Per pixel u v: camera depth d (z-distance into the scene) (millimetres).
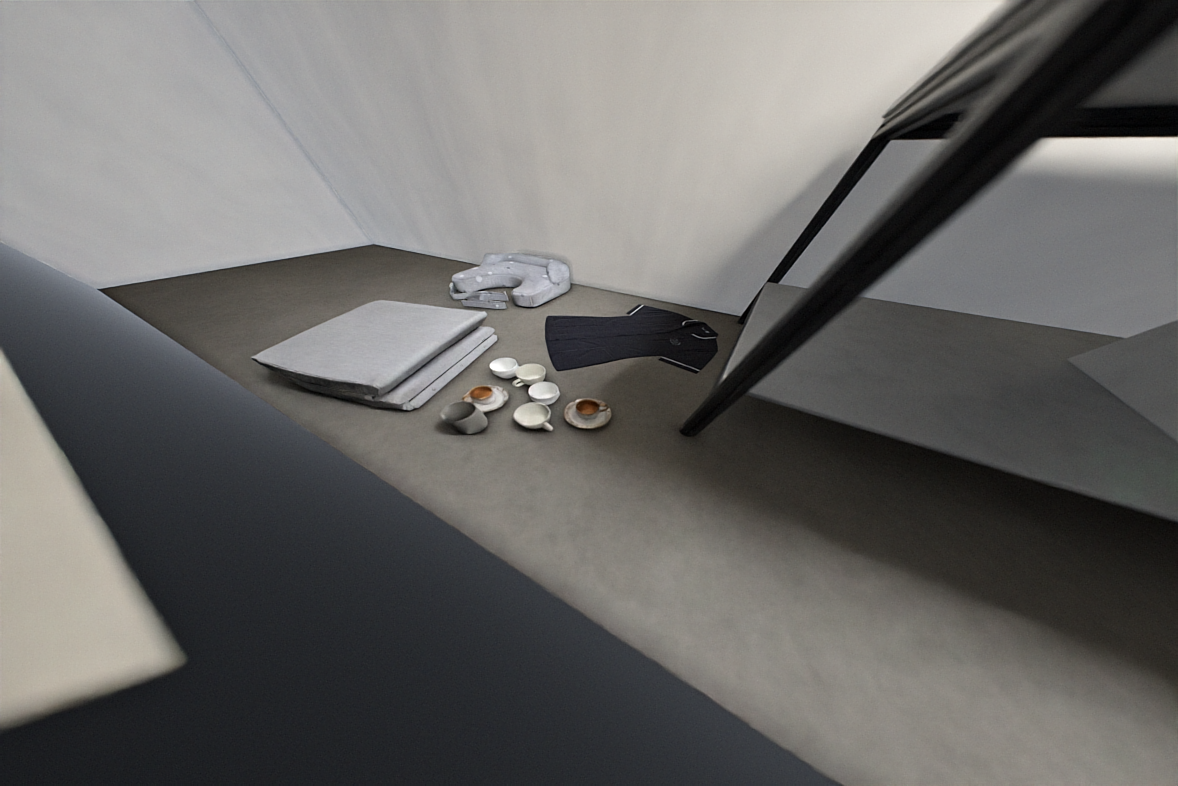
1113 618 392
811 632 373
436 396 734
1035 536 480
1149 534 487
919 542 468
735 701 323
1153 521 506
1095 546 469
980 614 393
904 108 431
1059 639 373
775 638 368
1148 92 374
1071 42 126
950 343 619
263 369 811
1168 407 422
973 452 375
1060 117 141
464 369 833
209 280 1384
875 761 292
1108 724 316
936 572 433
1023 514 511
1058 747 302
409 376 690
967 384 498
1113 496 327
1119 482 343
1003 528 490
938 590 414
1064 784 284
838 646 363
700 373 843
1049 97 142
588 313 1171
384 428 642
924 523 494
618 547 452
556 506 504
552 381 796
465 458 582
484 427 632
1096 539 478
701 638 366
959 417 429
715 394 462
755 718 314
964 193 175
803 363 541
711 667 345
